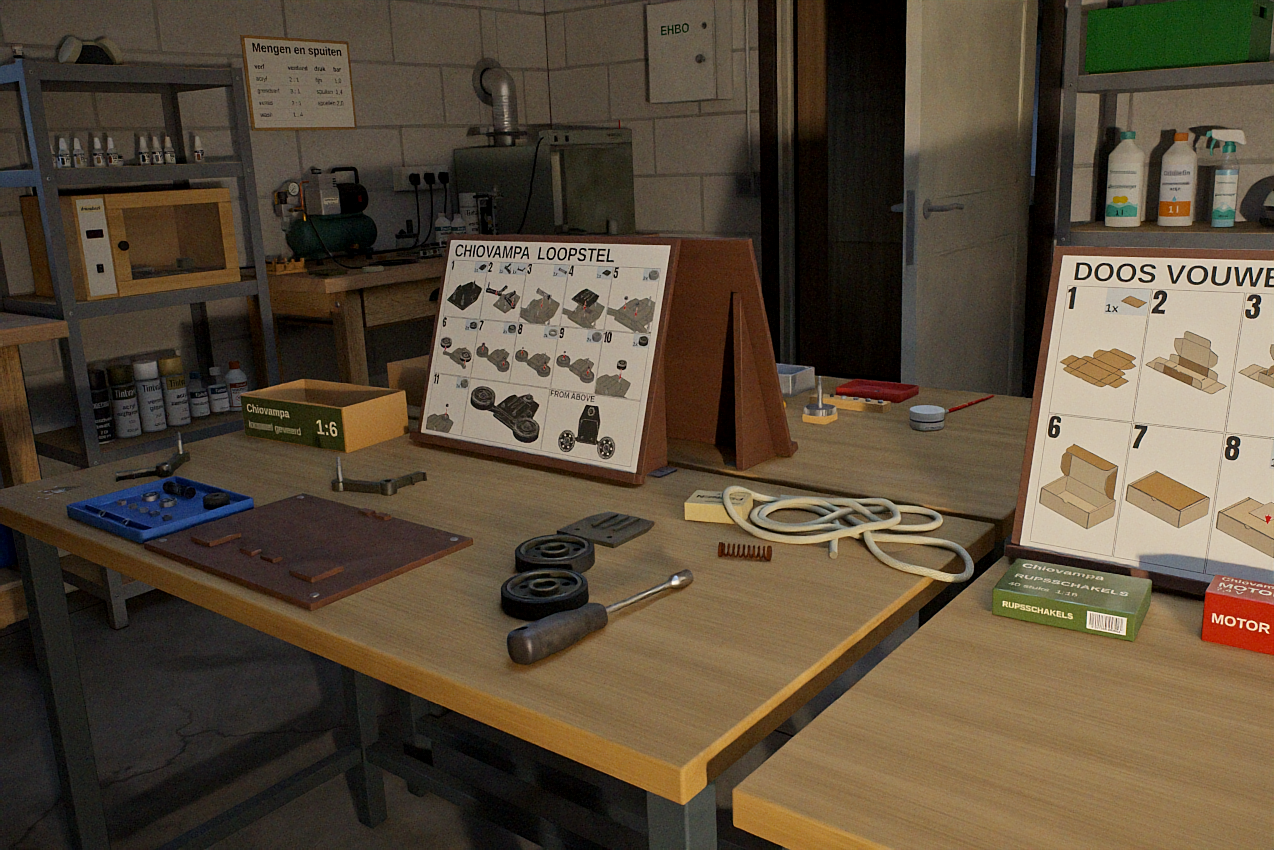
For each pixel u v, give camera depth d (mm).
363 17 3841
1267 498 972
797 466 1459
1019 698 833
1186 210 3021
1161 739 769
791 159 4024
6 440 2594
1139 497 1036
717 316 1445
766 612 1006
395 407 1693
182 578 1159
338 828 2044
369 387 1748
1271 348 983
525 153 3982
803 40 4341
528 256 1558
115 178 2830
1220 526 993
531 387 1528
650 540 1204
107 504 1404
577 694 868
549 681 891
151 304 2945
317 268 3461
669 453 1547
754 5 3936
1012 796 710
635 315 1429
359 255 3884
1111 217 3104
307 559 1167
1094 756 752
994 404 1754
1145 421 1040
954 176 2935
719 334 1459
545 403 1508
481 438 1577
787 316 4155
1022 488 1104
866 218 5600
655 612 1016
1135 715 802
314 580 1102
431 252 3746
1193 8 2778
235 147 3512
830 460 1481
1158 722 792
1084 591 960
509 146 4309
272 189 3635
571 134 3986
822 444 1561
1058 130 3366
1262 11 2935
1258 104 3035
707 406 1543
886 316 5646
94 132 3157
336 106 3785
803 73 4370
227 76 3043
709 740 792
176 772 2257
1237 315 1002
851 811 701
